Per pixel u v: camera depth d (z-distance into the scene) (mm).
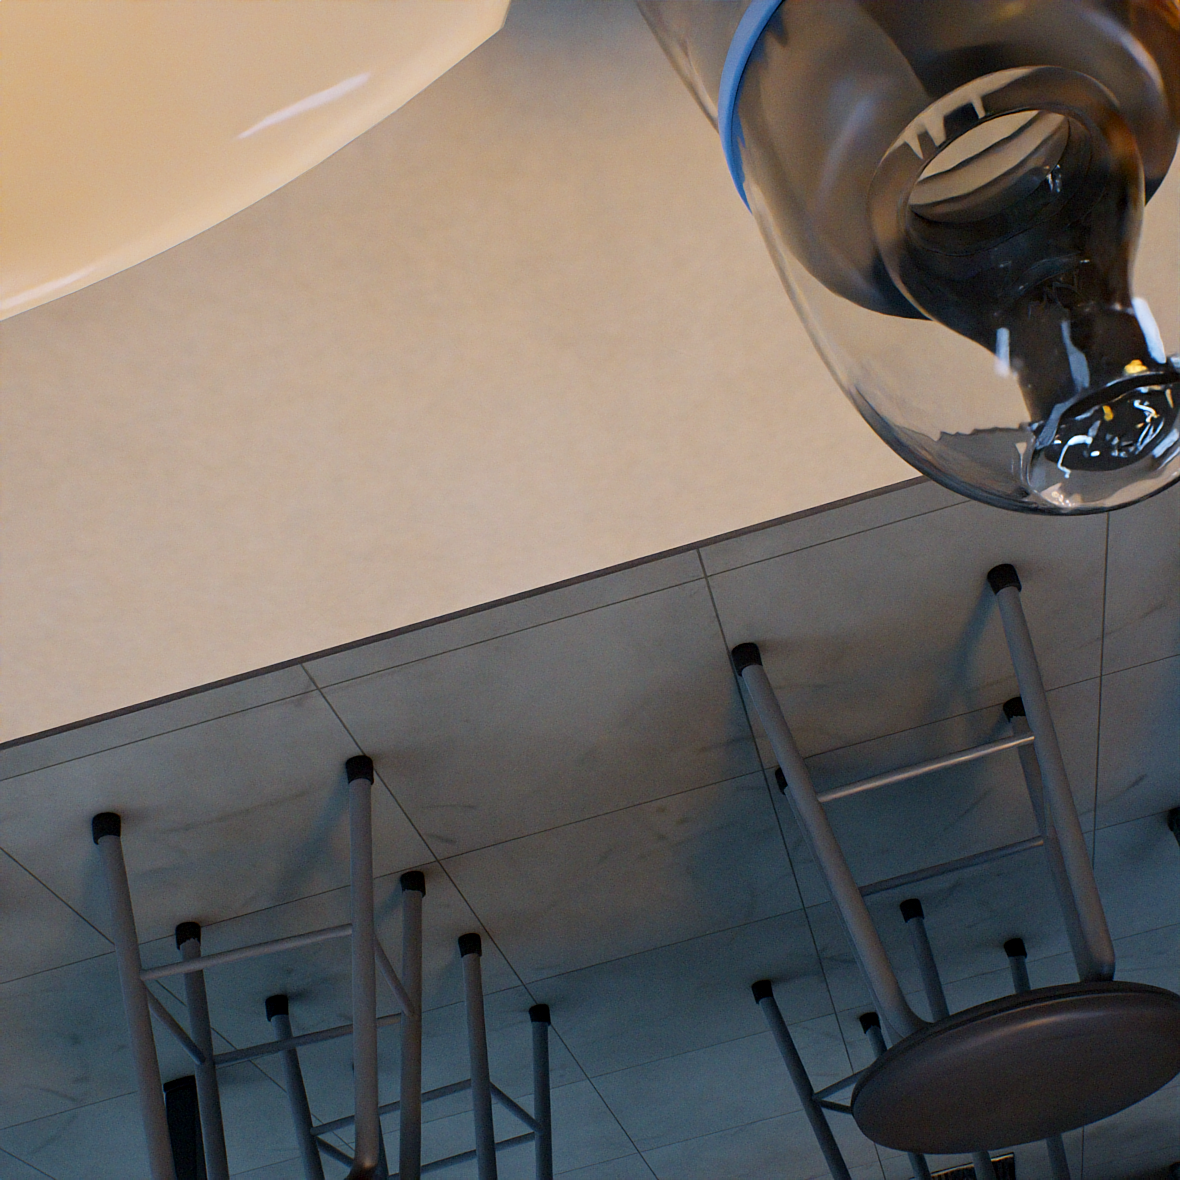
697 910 2224
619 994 2396
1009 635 1678
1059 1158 2305
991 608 1771
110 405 271
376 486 297
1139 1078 1580
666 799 1971
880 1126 1560
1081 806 2183
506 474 301
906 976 2535
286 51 198
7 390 264
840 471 318
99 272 211
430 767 1820
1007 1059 1472
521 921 2156
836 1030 2661
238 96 202
